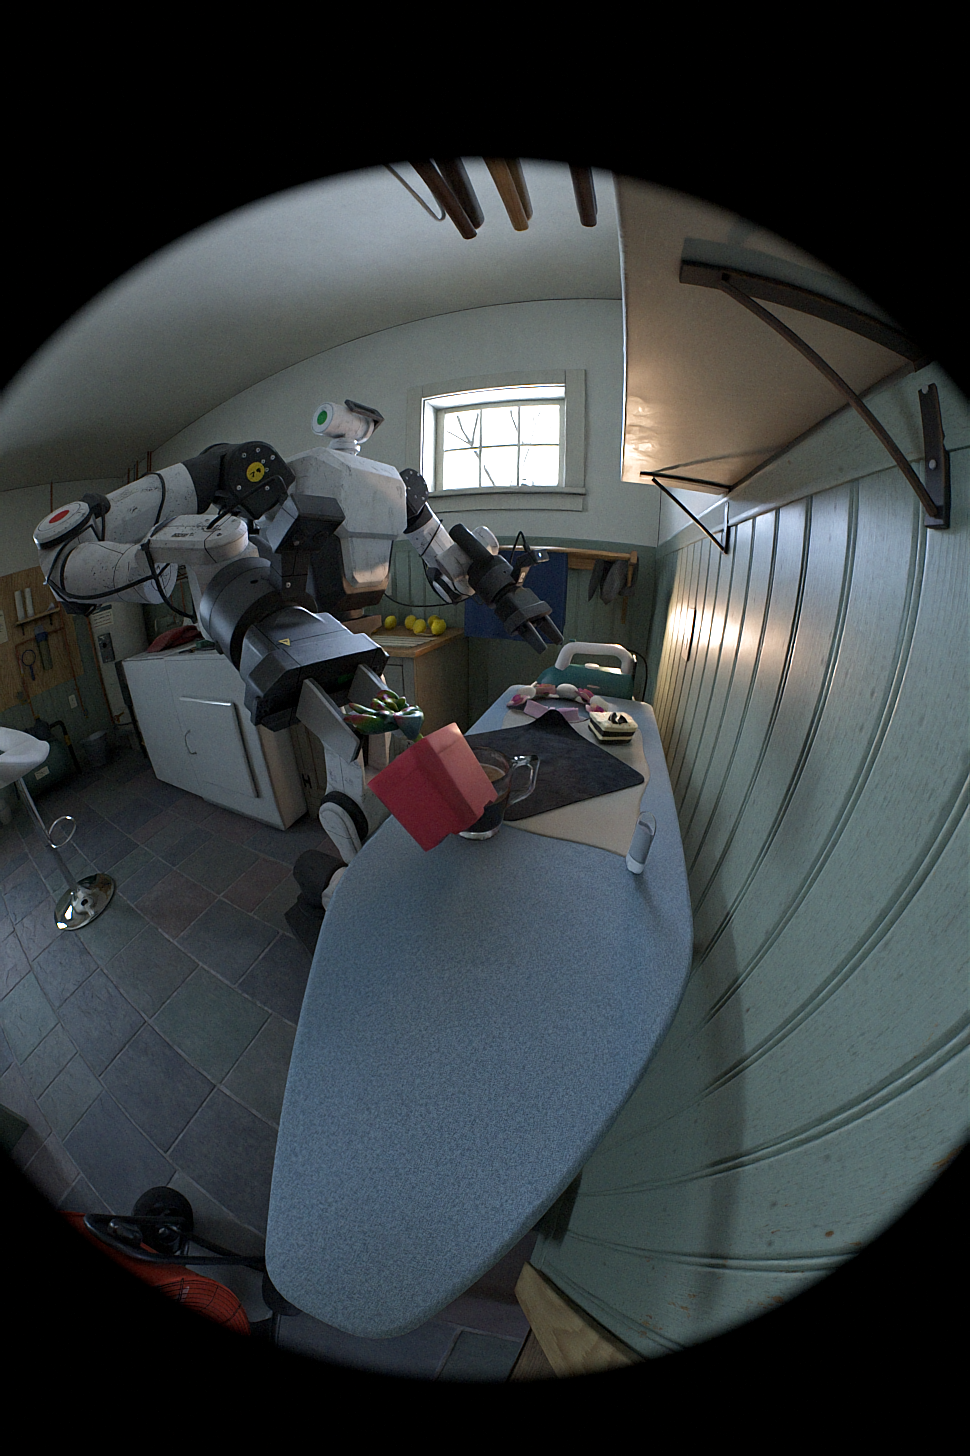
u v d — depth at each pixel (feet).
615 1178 1.070
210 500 1.229
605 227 1.227
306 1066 0.687
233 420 4.987
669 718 2.941
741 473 1.143
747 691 1.300
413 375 4.052
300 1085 0.641
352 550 1.900
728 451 0.963
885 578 0.448
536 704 2.492
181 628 6.020
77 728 7.488
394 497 2.000
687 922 1.093
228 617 0.796
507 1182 0.486
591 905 1.185
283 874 5.096
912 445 0.237
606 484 4.274
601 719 2.264
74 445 3.400
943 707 0.325
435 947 1.041
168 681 5.386
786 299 0.171
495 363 3.704
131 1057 2.267
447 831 0.756
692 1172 0.626
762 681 1.154
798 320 0.210
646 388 0.681
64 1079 1.642
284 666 0.725
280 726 0.831
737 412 0.659
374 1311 0.207
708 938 1.258
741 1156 0.486
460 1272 0.306
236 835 5.784
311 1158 0.492
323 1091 0.639
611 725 2.180
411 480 2.328
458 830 0.746
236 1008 3.170
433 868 1.337
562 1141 0.563
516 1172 0.506
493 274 2.364
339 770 2.738
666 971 0.941
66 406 2.103
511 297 2.894
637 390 0.705
